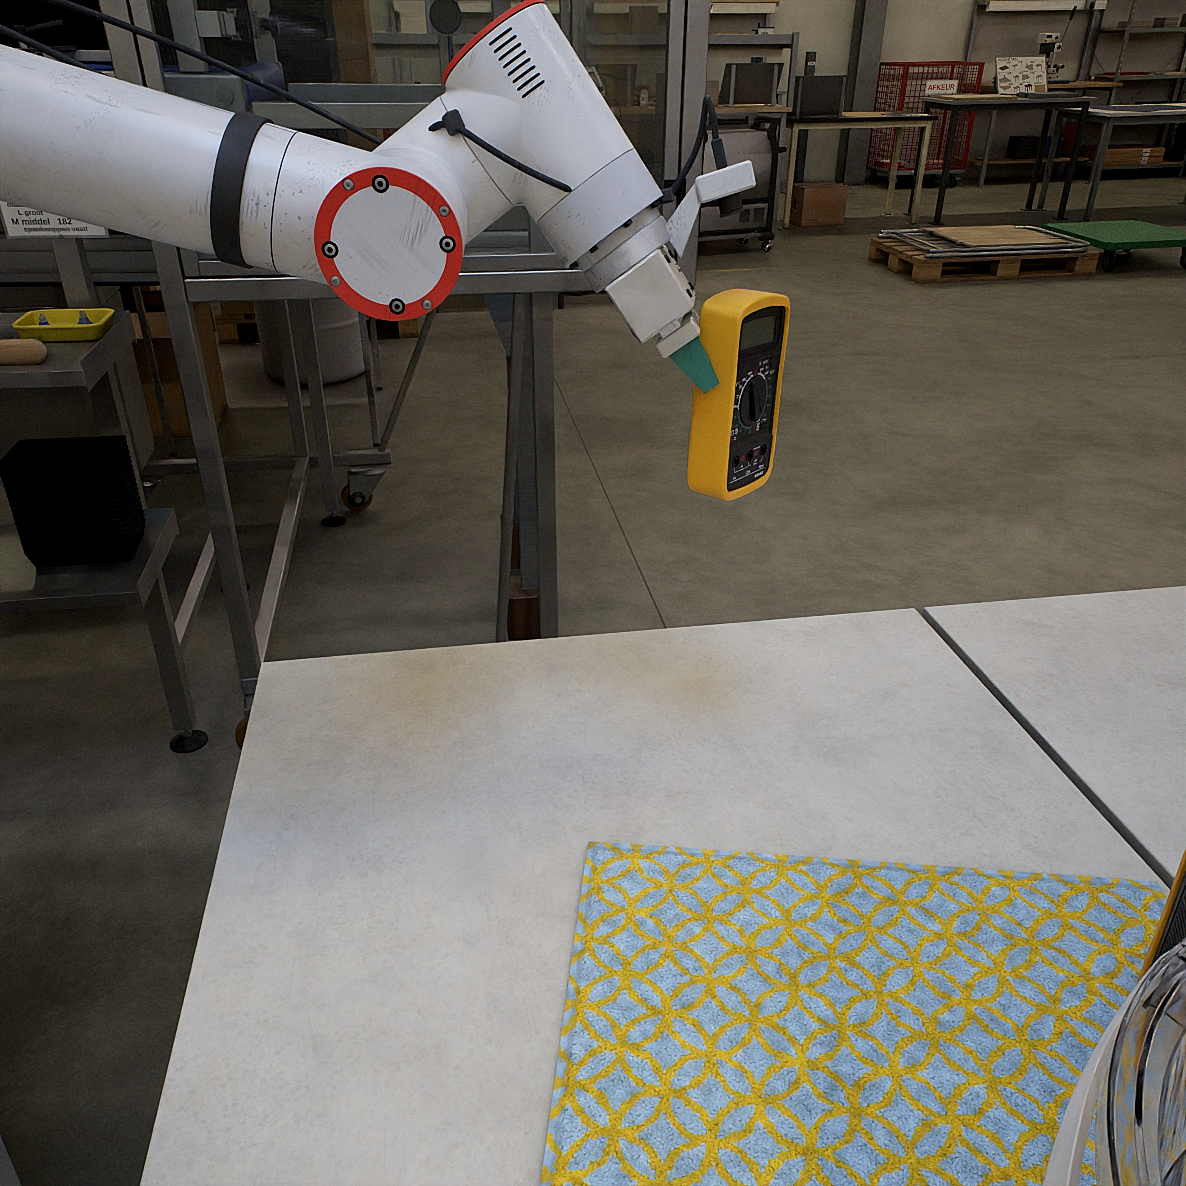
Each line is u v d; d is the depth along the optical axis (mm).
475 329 5498
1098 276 6643
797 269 6899
